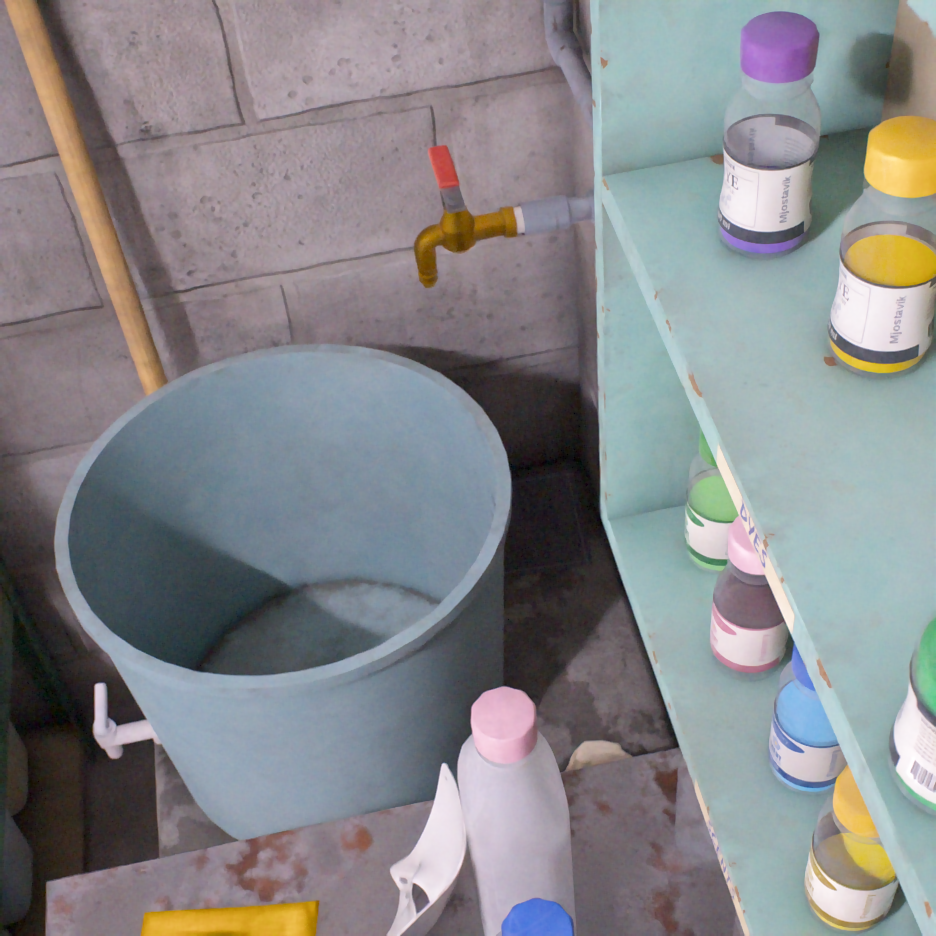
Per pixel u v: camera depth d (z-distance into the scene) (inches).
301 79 57.15
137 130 57.41
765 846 28.76
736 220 25.07
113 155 58.01
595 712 64.57
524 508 73.30
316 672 49.07
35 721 83.79
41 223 59.67
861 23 26.25
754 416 22.80
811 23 22.96
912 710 17.04
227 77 56.48
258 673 67.15
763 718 30.81
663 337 25.00
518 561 70.93
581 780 42.63
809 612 20.08
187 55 55.49
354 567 69.74
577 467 75.04
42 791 80.30
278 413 62.74
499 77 58.77
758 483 21.82
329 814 57.09
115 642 50.71
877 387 23.01
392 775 56.12
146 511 61.16
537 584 69.89
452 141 60.56
